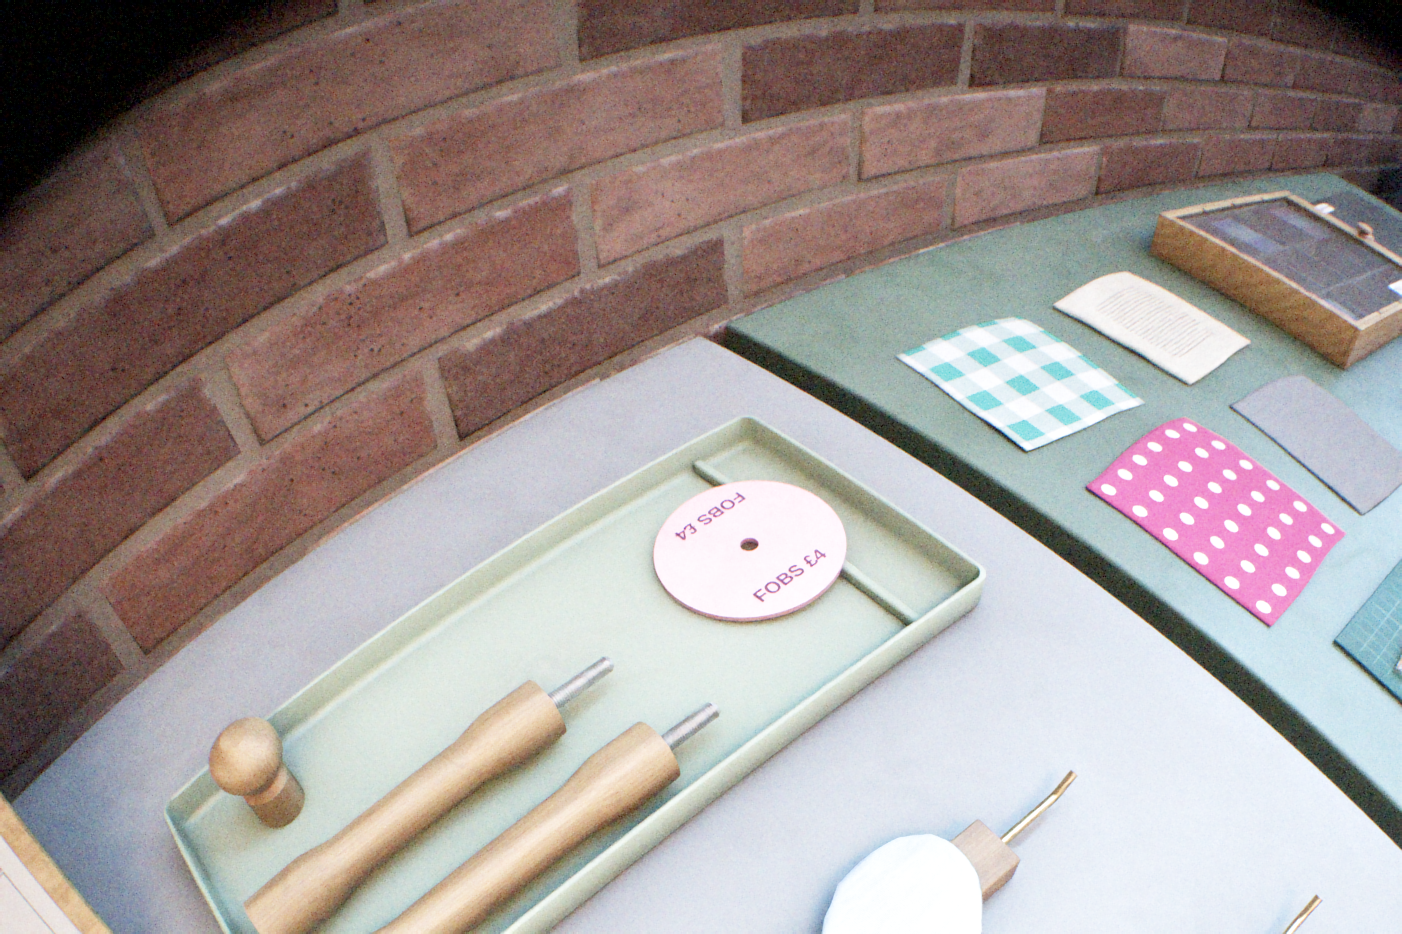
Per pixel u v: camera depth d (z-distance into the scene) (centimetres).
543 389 52.0
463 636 42.9
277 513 44.7
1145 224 67.0
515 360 48.6
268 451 41.3
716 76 39.1
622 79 35.9
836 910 36.1
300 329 36.6
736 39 37.2
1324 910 38.4
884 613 43.7
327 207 31.9
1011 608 44.5
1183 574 46.2
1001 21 45.0
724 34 36.5
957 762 40.8
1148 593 45.9
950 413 51.0
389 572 45.2
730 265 53.6
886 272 58.7
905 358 53.2
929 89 48.5
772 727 38.6
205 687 42.3
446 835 38.6
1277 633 44.9
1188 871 39.0
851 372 52.6
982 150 56.7
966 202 61.4
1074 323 56.8
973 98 51.0
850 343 54.1
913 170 55.3
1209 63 59.0
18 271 21.9
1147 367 54.9
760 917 37.7
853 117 47.7
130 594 40.4
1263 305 59.5
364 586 44.8
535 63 31.9
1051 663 43.2
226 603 46.5
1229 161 76.6
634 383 51.8
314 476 44.8
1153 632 44.4
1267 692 43.7
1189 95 62.8
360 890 37.5
